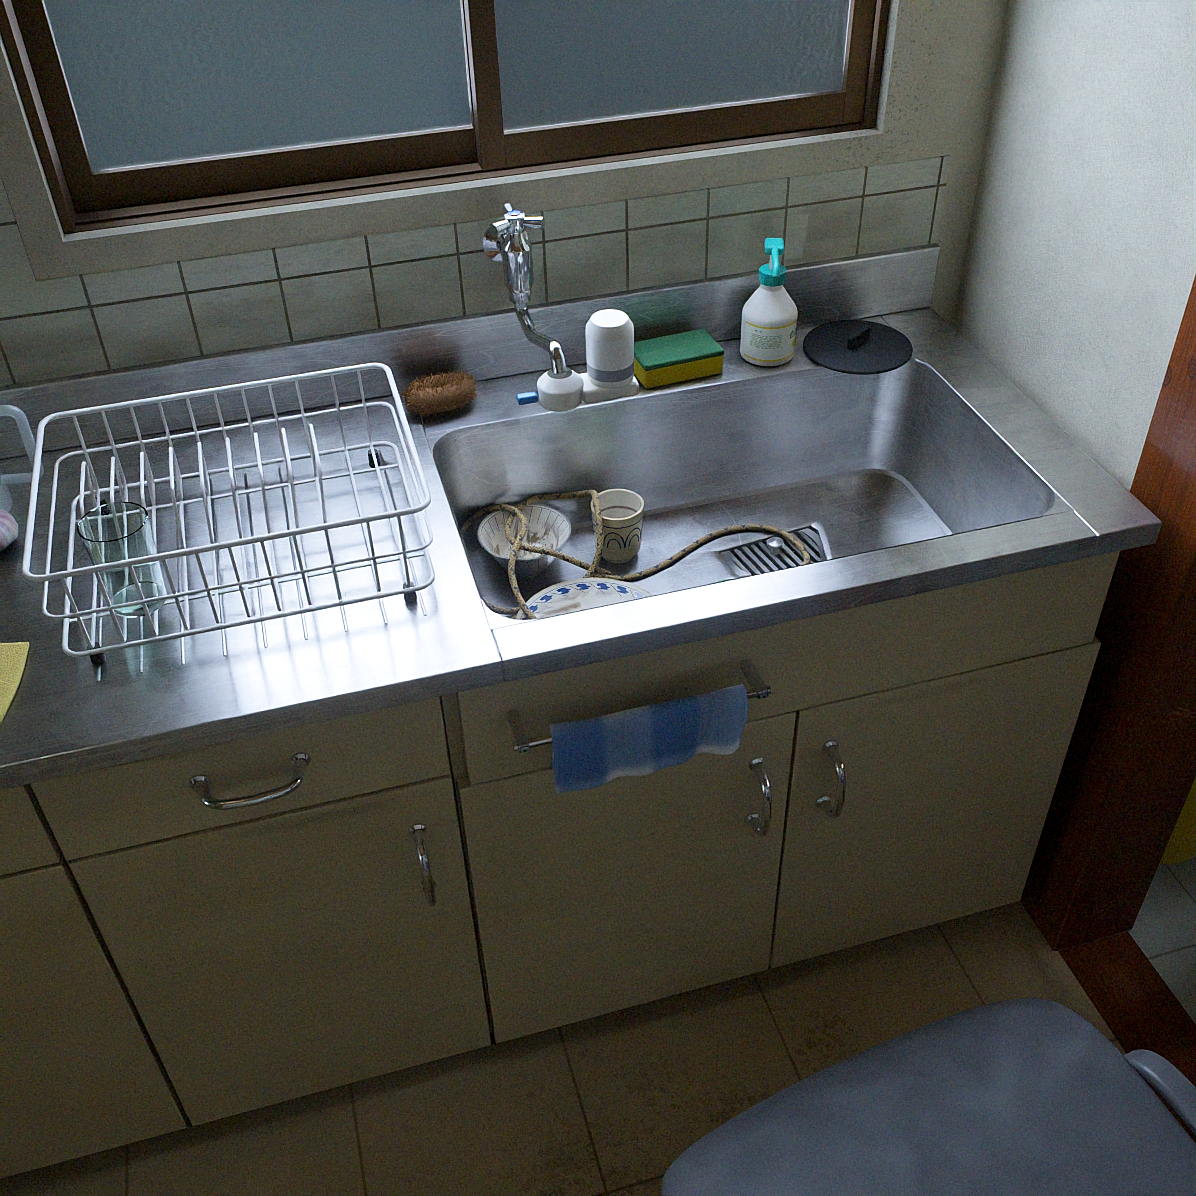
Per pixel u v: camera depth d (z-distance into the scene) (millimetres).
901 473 1735
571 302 1598
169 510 1421
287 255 1467
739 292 1654
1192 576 1405
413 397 1537
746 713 1315
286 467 1406
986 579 1385
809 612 1293
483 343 1595
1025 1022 1269
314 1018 1536
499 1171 1636
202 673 1210
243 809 1282
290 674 1206
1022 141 1558
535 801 1401
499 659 1216
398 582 1311
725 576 1591
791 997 1822
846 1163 1167
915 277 1718
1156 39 1297
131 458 1506
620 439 1614
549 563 1577
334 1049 1588
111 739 1145
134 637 1253
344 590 1303
